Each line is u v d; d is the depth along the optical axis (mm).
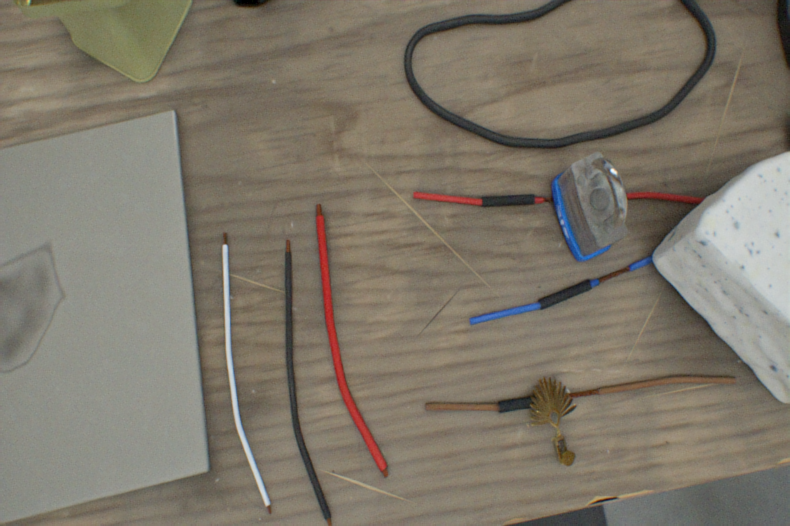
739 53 447
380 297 411
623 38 450
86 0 357
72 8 361
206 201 426
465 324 407
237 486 387
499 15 449
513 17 448
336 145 434
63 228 415
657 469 388
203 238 420
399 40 450
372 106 440
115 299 405
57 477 382
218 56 448
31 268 409
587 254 399
